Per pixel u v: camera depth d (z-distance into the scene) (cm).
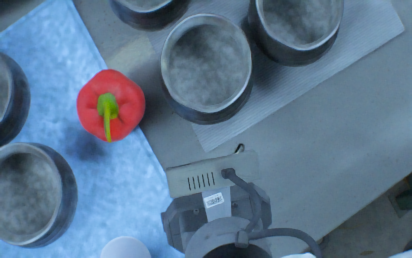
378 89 72.7
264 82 72.5
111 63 73.1
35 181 69.2
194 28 69.8
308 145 71.7
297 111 72.3
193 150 71.6
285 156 71.5
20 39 73.1
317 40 65.5
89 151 71.2
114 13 69.6
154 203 70.3
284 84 72.4
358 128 72.0
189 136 71.8
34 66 72.6
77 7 74.1
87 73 72.4
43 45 73.0
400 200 152.1
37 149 62.4
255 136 71.8
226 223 53.2
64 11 73.6
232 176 48.5
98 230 69.8
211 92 70.8
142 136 71.4
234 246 50.0
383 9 73.8
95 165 70.9
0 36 73.2
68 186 64.9
